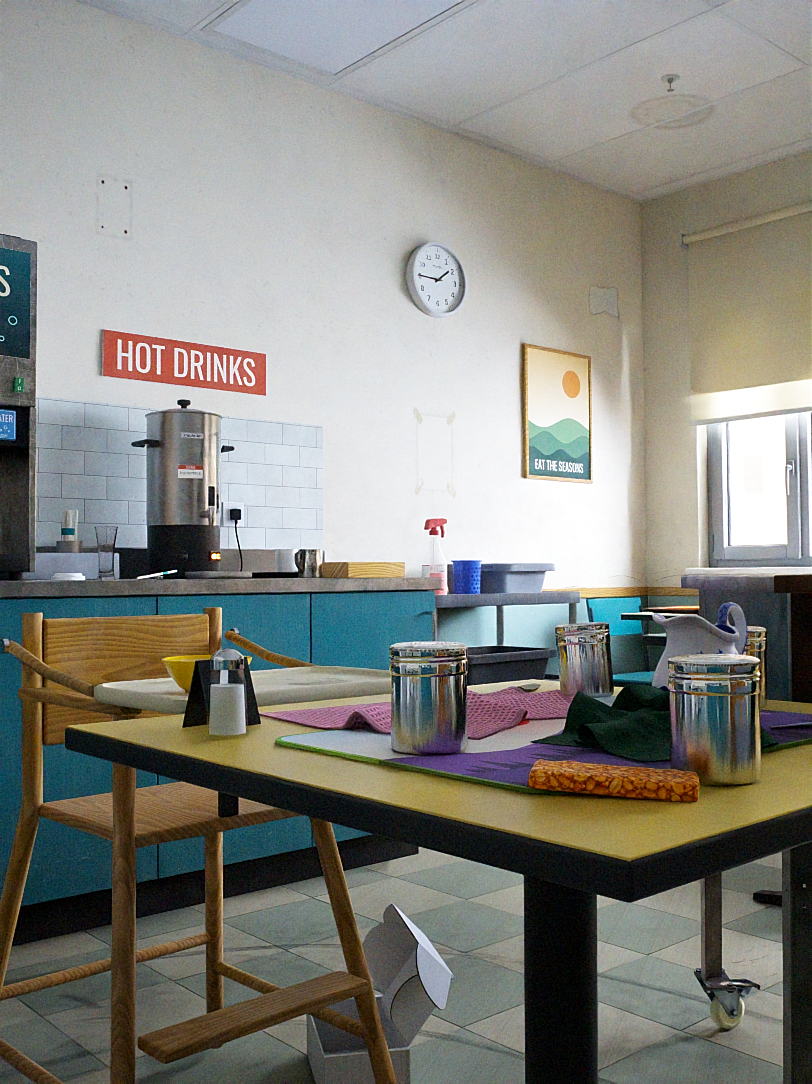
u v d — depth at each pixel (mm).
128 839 1476
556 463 4845
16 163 3266
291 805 846
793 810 723
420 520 4314
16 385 2674
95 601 2736
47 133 3333
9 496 2801
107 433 3433
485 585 4053
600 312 5103
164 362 3571
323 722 1164
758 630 1265
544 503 4804
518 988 2357
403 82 4013
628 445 5216
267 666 3073
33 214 3298
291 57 3813
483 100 4172
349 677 1671
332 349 4047
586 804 748
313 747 984
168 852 2851
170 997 2318
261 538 3806
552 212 4897
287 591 3102
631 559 5206
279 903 2991
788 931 1561
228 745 1024
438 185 4431
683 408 5134
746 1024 2148
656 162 4813
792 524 4760
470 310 4532
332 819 807
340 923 1697
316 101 4028
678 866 632
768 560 4870
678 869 632
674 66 3891
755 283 4834
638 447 5268
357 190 4147
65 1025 2168
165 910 2917
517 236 4737
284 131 3928
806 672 1562
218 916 1977
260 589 3041
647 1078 1922
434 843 722
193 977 2435
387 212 4244
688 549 5103
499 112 4282
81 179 3404
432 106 4223
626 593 5140
